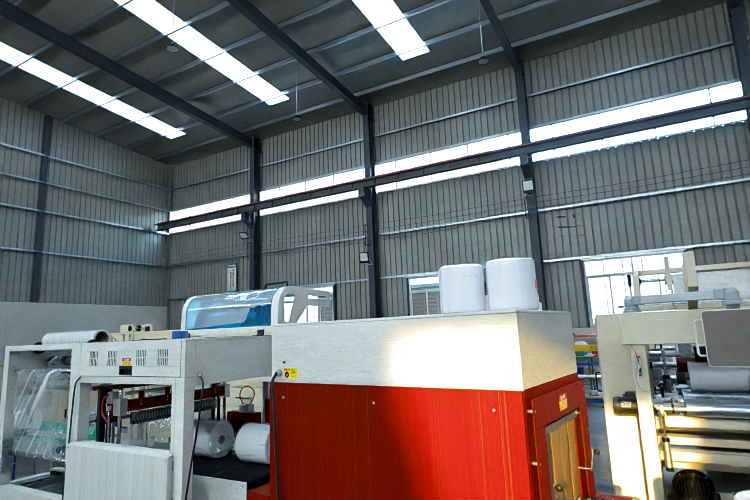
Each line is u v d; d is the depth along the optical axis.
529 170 15.694
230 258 22.897
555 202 15.934
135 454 2.295
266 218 22.133
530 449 1.592
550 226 15.917
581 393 2.078
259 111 20.340
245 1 13.888
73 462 2.522
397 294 18.369
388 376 1.922
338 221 20.115
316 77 17.966
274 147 22.405
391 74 17.783
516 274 1.937
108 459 2.387
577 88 16.046
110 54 16.650
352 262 19.520
